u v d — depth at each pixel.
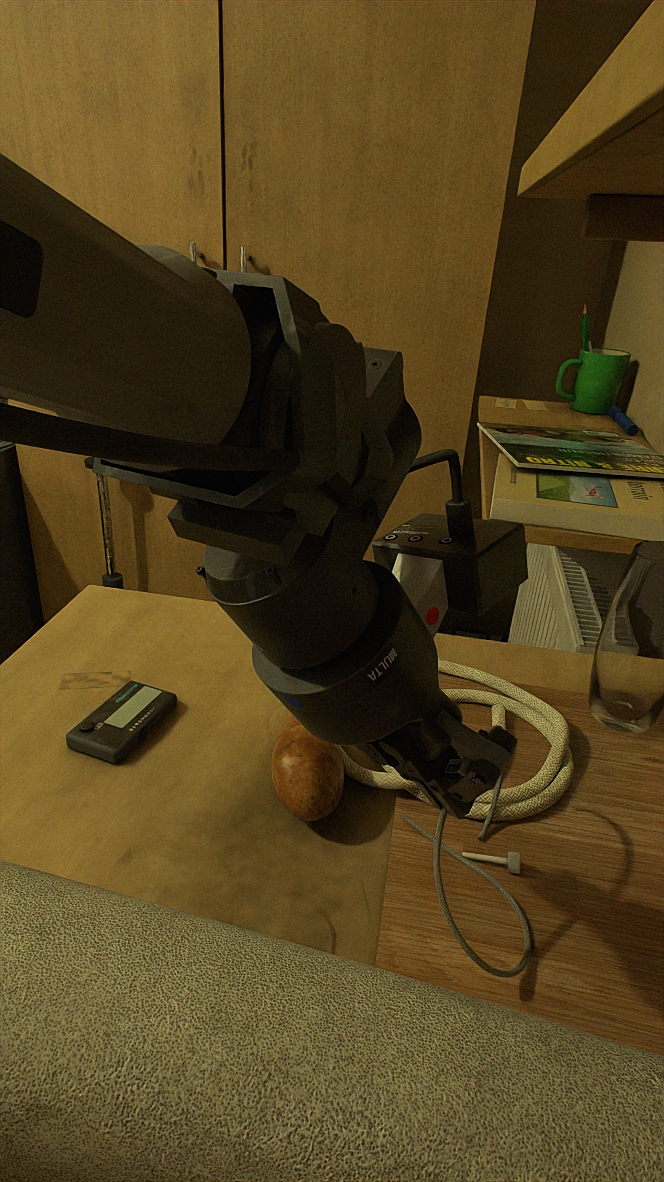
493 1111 0.160
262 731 0.592
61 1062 0.162
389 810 0.520
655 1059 0.176
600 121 0.215
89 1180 0.162
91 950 0.182
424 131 1.186
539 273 1.574
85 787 0.525
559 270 1.565
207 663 0.678
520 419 1.130
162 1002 0.172
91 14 1.198
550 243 1.545
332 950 0.419
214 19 1.166
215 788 0.531
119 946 0.184
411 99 1.170
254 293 0.211
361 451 0.242
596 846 0.498
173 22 1.179
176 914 0.197
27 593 1.747
